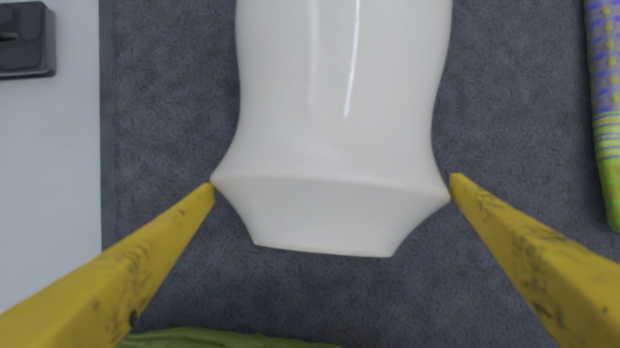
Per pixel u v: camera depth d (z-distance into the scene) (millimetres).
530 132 205
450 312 192
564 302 71
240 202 131
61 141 202
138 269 91
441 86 207
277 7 124
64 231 196
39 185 198
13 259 193
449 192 143
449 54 209
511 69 209
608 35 197
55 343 64
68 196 198
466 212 124
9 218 196
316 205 116
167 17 207
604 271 72
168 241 107
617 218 180
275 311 190
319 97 119
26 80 205
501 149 203
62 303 72
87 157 201
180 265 191
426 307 192
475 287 194
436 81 139
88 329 72
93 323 74
